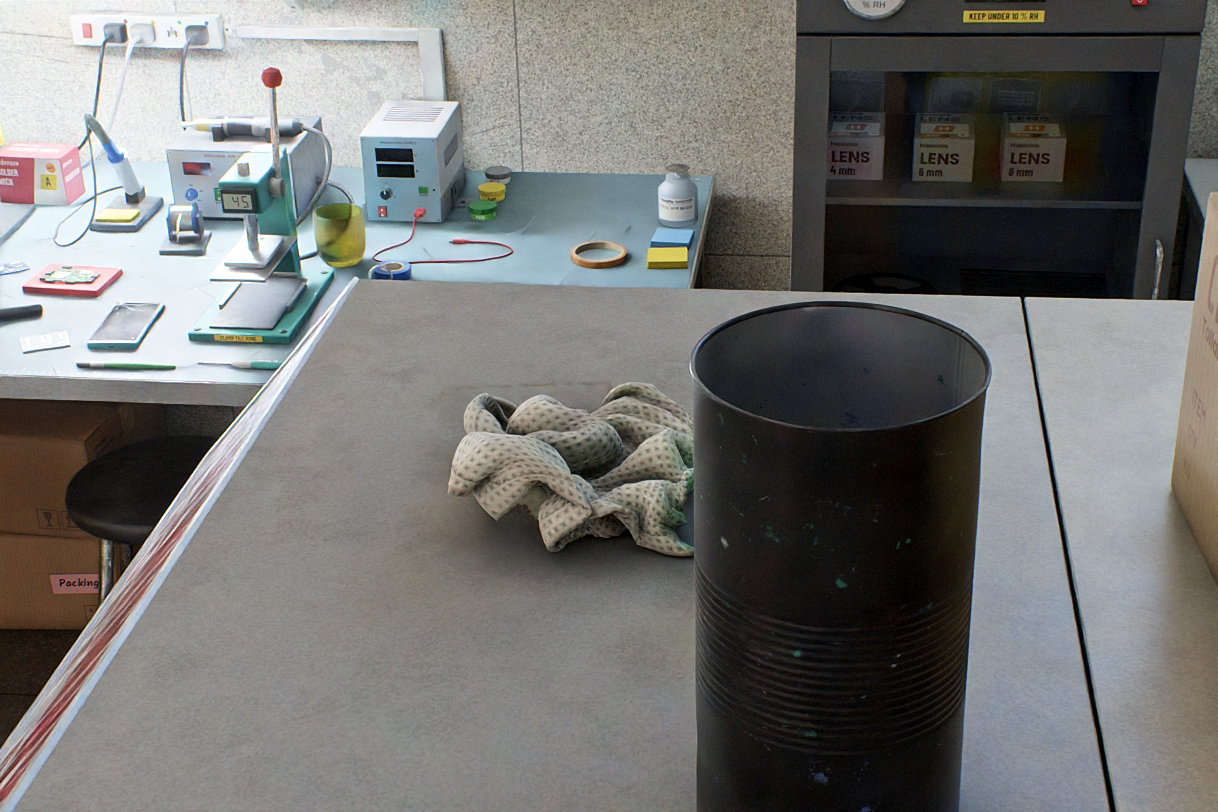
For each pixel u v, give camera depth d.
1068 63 2.623
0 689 3.218
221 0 3.233
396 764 0.755
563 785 0.740
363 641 0.835
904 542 0.603
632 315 1.150
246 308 2.720
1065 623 0.836
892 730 0.637
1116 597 0.854
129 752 0.768
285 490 0.961
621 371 1.079
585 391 1.056
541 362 1.092
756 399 0.678
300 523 0.930
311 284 2.806
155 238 3.026
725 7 3.128
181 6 3.247
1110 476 0.955
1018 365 1.074
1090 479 0.952
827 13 2.632
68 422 3.235
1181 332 1.108
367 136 3.008
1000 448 0.984
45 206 3.166
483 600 0.863
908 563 0.608
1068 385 1.049
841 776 0.642
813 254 2.799
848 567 0.604
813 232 2.783
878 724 0.634
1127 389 1.043
